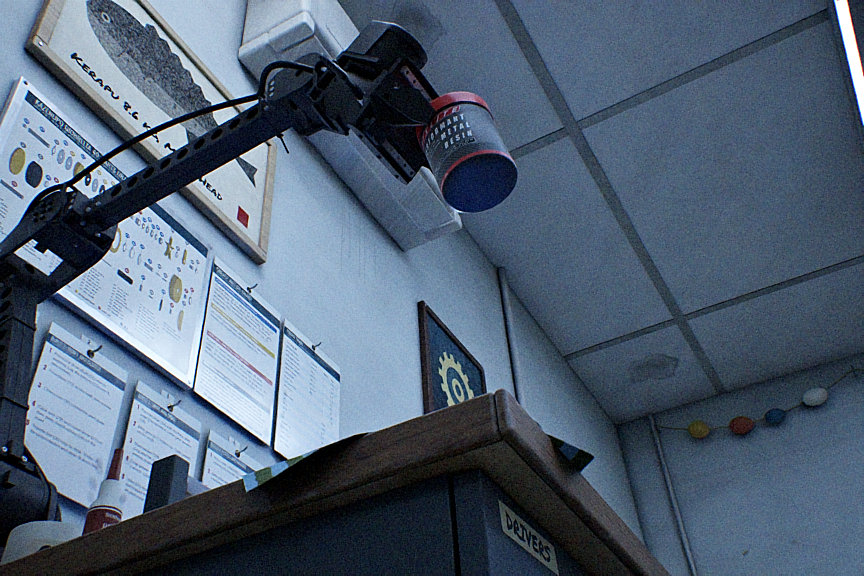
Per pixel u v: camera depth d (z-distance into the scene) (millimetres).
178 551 569
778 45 2820
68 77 1492
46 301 1280
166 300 1501
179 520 568
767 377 4173
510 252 3468
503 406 492
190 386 1473
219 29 2106
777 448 3978
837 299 3766
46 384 1208
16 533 693
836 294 3741
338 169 2396
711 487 4018
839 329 3920
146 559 575
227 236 1783
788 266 3598
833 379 4039
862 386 3960
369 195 2471
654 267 3563
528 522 540
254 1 2268
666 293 3686
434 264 2869
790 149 3139
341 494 525
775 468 3931
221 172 1831
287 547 537
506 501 520
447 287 2900
